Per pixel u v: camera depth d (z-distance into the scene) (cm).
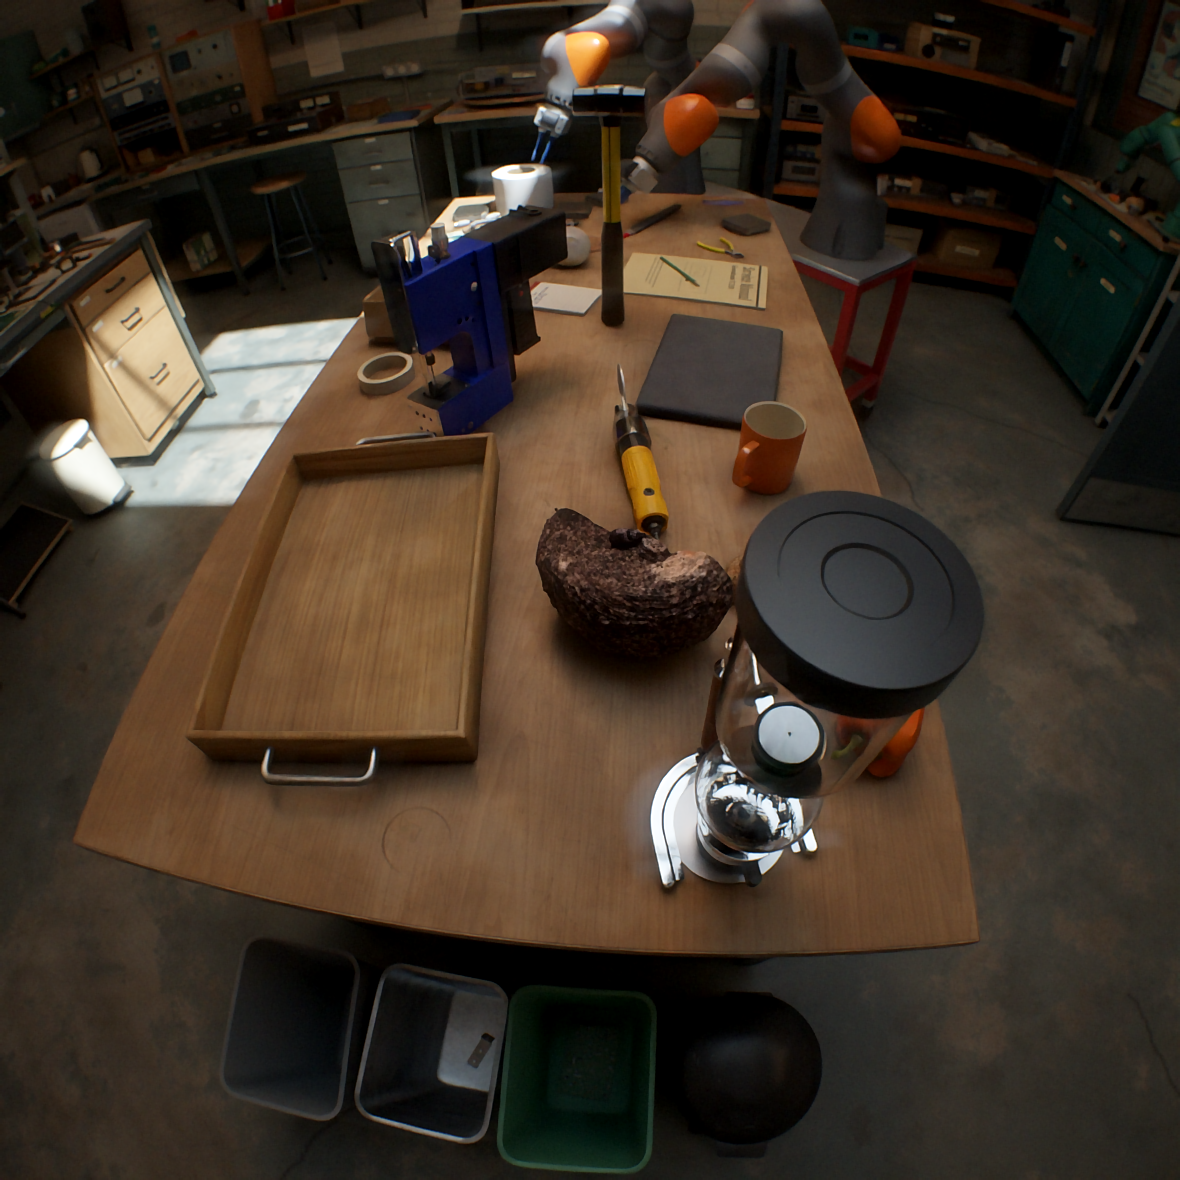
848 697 20.7
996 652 153.3
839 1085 94.1
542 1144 70.2
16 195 161.0
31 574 175.1
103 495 193.6
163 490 204.4
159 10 212.1
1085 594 164.5
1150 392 139.1
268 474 82.7
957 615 21.6
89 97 230.9
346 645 63.2
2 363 131.5
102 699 148.6
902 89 248.5
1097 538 179.2
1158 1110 77.6
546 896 48.4
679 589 53.1
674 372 91.2
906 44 213.3
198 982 105.1
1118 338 192.9
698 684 60.7
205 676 55.5
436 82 266.2
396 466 79.6
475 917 47.2
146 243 182.4
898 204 260.5
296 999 88.5
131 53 228.7
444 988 101.2
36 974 99.9
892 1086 92.7
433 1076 95.3
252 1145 85.1
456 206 153.5
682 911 47.3
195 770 54.9
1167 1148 71.6
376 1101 71.4
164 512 196.6
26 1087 82.5
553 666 62.3
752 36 107.6
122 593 173.3
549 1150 67.4
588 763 55.8
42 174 277.0
